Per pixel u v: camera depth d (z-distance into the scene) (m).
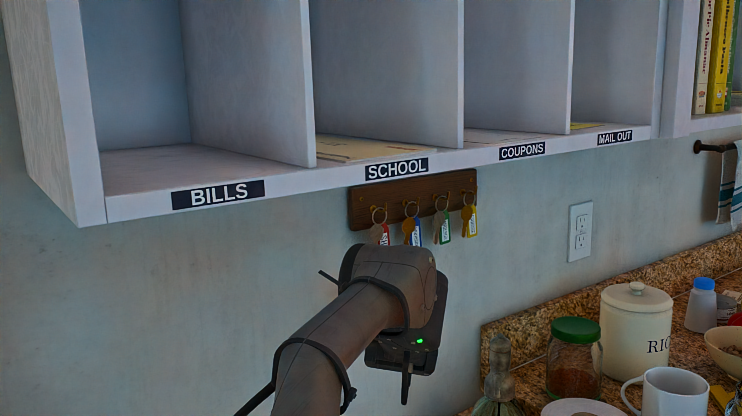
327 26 0.721
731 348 1.088
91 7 0.620
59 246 0.648
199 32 0.627
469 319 1.051
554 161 1.119
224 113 0.604
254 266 0.789
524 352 1.123
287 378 0.326
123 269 0.691
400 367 0.694
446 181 0.944
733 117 0.865
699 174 1.450
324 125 0.762
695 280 1.240
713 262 1.521
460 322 1.039
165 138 0.686
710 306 1.224
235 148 0.594
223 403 0.795
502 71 0.717
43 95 0.417
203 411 0.780
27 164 0.597
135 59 0.653
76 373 0.680
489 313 1.080
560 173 1.135
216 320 0.770
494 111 0.737
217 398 0.789
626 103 0.765
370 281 0.442
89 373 0.688
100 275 0.678
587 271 1.239
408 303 0.452
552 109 0.666
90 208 0.380
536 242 1.126
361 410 0.938
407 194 0.902
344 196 0.855
